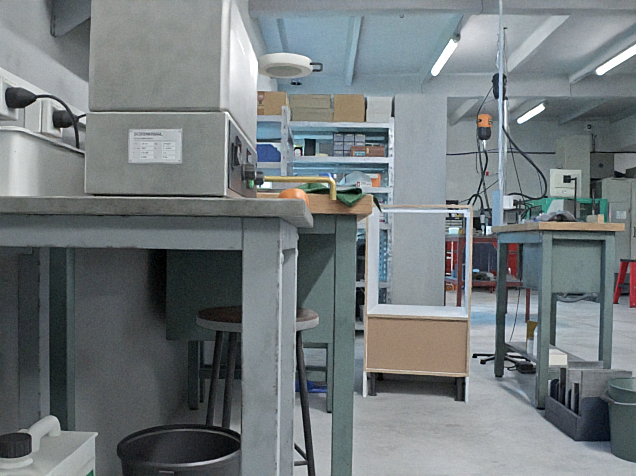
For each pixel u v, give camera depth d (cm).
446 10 489.5
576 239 279.2
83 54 157.6
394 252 492.5
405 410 275.4
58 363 129.8
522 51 675.0
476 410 275.9
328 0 486.4
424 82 779.8
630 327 562.9
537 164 1078.9
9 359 122.3
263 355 73.1
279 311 73.7
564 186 829.9
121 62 77.7
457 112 1015.0
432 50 689.4
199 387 273.5
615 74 784.0
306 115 493.8
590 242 279.1
